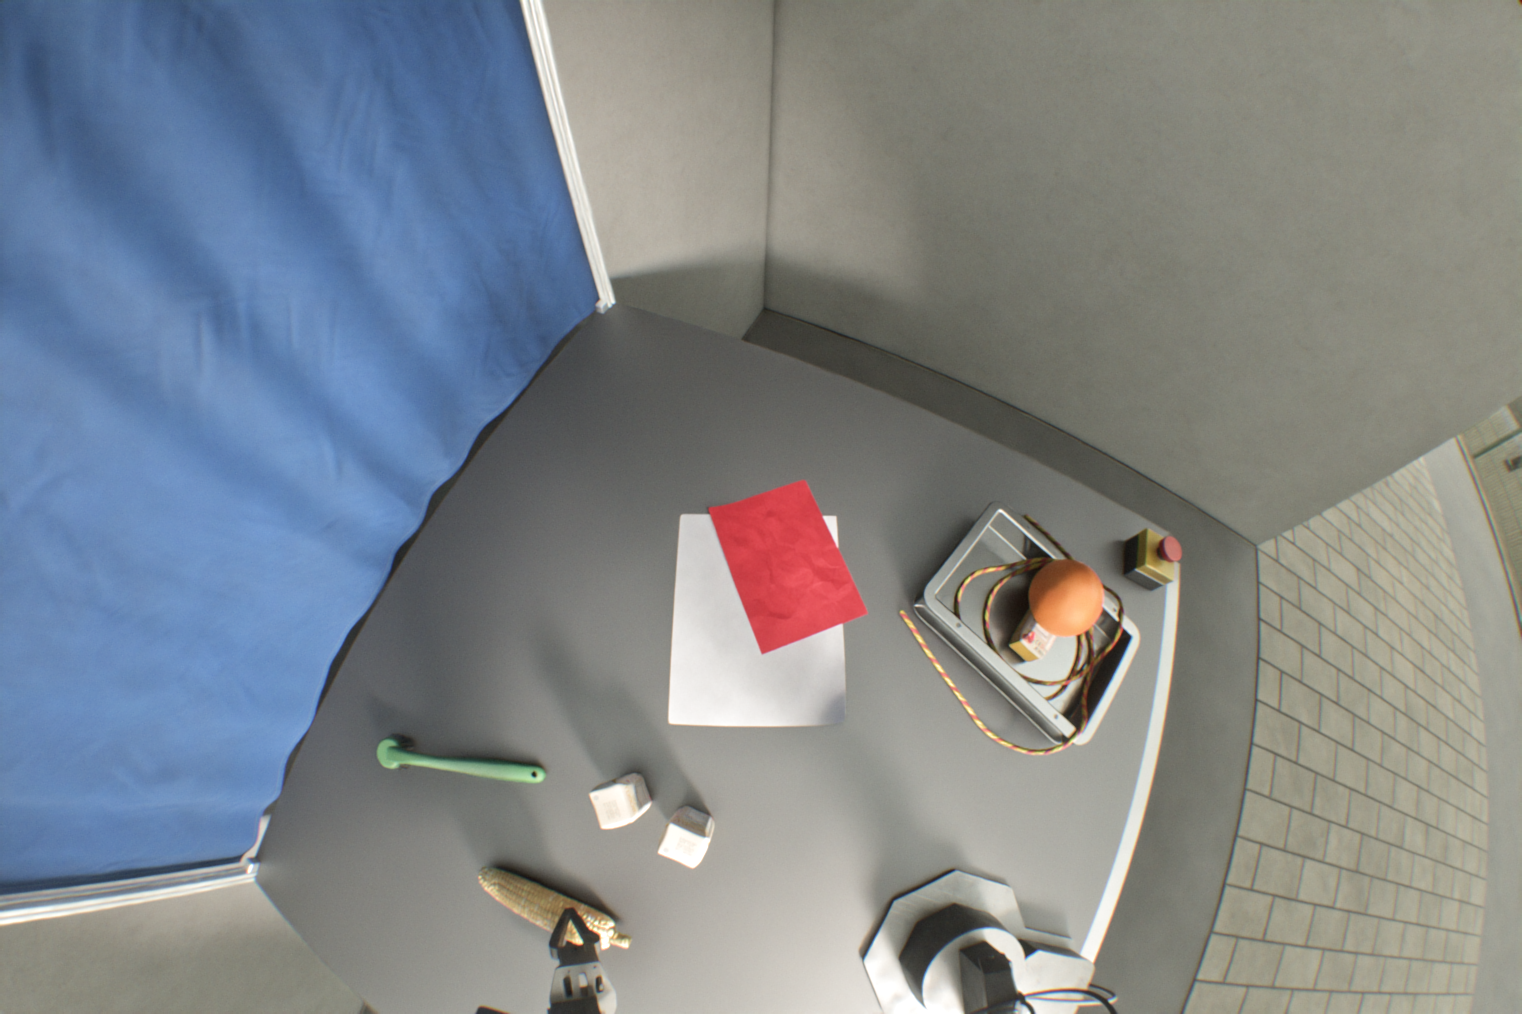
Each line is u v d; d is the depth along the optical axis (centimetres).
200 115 15.3
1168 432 147.2
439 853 44.8
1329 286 68.4
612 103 68.5
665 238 110.1
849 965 40.8
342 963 35.9
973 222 126.4
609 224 88.4
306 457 41.3
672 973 40.4
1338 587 146.7
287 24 16.6
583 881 44.9
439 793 48.0
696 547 62.3
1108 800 47.3
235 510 33.7
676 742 52.2
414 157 36.1
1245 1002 74.8
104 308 15.6
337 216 32.9
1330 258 63.2
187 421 26.3
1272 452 120.5
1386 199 41.8
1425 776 94.7
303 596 46.4
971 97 92.2
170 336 21.9
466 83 35.9
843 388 73.6
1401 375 65.3
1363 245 53.8
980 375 180.2
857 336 195.6
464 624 57.5
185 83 12.8
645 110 77.0
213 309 24.9
